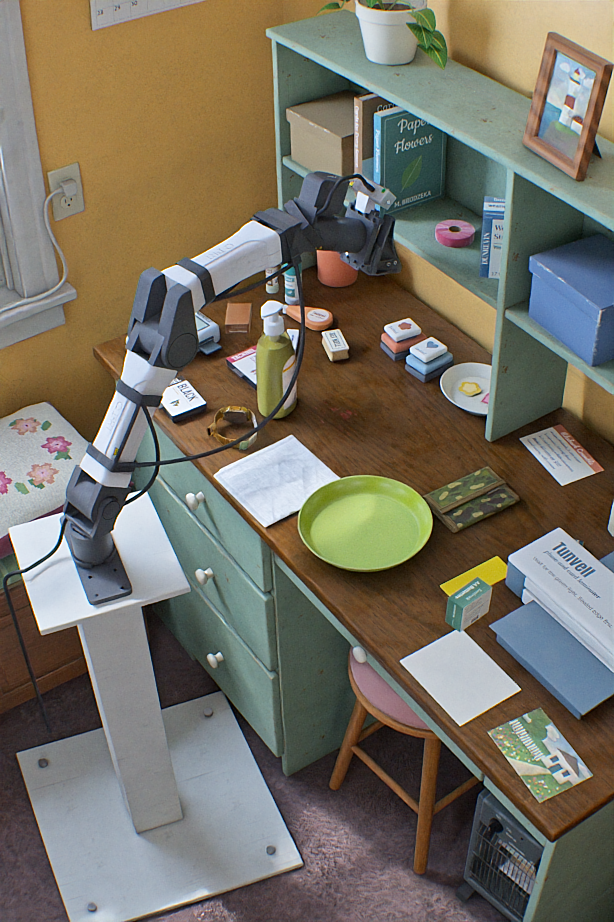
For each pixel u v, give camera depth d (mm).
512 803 1530
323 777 2423
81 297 2512
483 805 2001
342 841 2306
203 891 2209
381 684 2011
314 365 2203
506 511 1910
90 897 2195
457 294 2294
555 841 1534
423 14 1811
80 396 2663
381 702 2000
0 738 2496
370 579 1807
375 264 1912
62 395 2631
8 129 2167
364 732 2296
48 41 2120
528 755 1559
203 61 2348
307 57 2140
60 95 2204
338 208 1830
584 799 1504
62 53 2153
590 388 2064
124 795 2266
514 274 1819
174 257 2598
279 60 2109
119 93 2279
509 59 1879
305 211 1816
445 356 2166
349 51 1981
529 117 1672
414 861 2224
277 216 1791
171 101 2361
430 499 1912
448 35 1982
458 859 2267
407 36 1891
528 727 1594
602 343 1715
